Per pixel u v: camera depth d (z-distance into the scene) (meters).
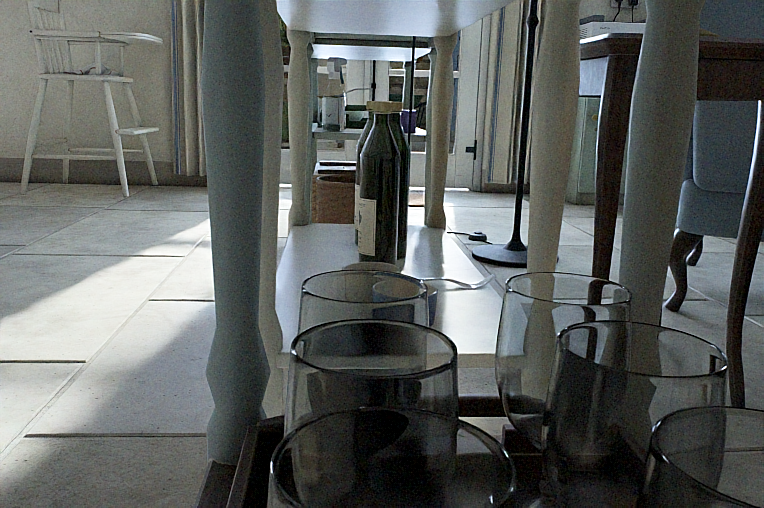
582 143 3.428
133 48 3.565
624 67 1.023
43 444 0.975
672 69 0.516
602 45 1.031
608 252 1.097
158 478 0.899
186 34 3.467
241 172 0.511
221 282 0.532
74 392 1.145
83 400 1.117
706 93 1.048
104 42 3.424
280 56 0.736
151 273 1.913
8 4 3.476
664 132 0.525
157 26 3.549
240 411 0.554
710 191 1.600
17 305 1.593
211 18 0.489
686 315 1.682
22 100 3.583
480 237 2.499
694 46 0.516
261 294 0.784
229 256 0.526
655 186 0.536
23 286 1.748
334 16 1.222
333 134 1.901
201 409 1.099
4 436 0.993
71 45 3.540
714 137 1.547
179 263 2.049
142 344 1.373
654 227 0.544
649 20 0.525
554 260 0.802
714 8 1.508
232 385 0.541
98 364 1.266
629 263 0.559
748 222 1.104
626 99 1.031
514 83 3.630
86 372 1.228
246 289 0.536
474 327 0.916
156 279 1.853
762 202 1.089
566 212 3.246
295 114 1.544
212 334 1.443
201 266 2.009
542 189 0.778
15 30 3.506
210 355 0.554
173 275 1.900
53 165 3.667
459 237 2.563
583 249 2.420
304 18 1.268
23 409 1.078
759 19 1.460
